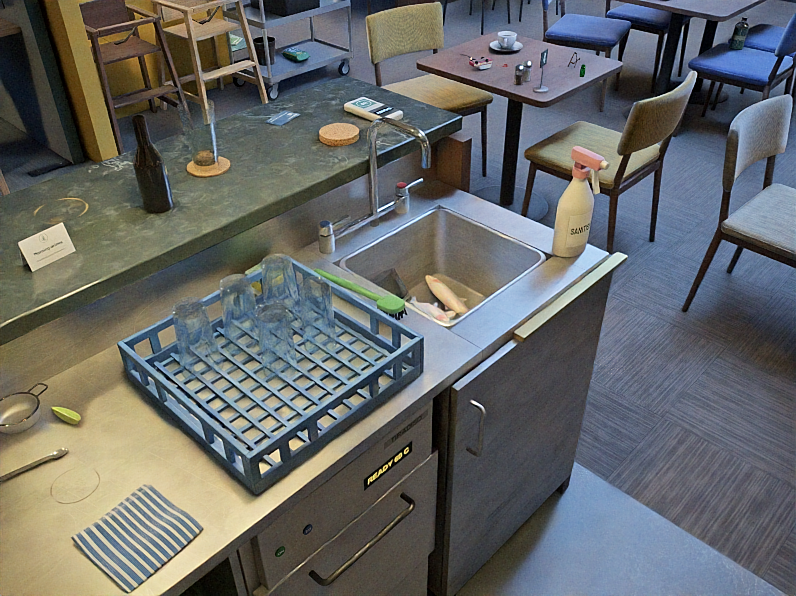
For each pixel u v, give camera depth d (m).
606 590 1.997
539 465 1.925
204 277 1.555
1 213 1.525
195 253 1.462
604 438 2.441
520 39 3.526
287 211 1.653
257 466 1.128
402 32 3.781
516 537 2.134
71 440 1.254
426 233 1.899
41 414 1.305
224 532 1.103
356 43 5.835
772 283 3.150
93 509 1.138
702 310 3.000
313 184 1.625
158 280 1.470
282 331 1.489
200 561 1.063
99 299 1.345
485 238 1.824
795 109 4.692
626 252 3.354
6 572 1.051
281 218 1.648
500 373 1.501
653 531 2.148
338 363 1.397
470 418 1.485
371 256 1.768
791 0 6.708
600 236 3.468
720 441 2.427
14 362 1.312
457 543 1.724
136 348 1.449
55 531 1.106
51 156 4.208
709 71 4.031
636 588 2.001
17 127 4.531
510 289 1.601
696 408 2.551
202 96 4.401
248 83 5.132
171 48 4.706
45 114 4.078
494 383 1.500
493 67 3.211
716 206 3.691
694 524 2.166
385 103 1.997
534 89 2.974
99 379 1.377
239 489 1.168
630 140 2.797
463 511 1.668
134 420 1.291
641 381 2.662
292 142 1.798
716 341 2.841
